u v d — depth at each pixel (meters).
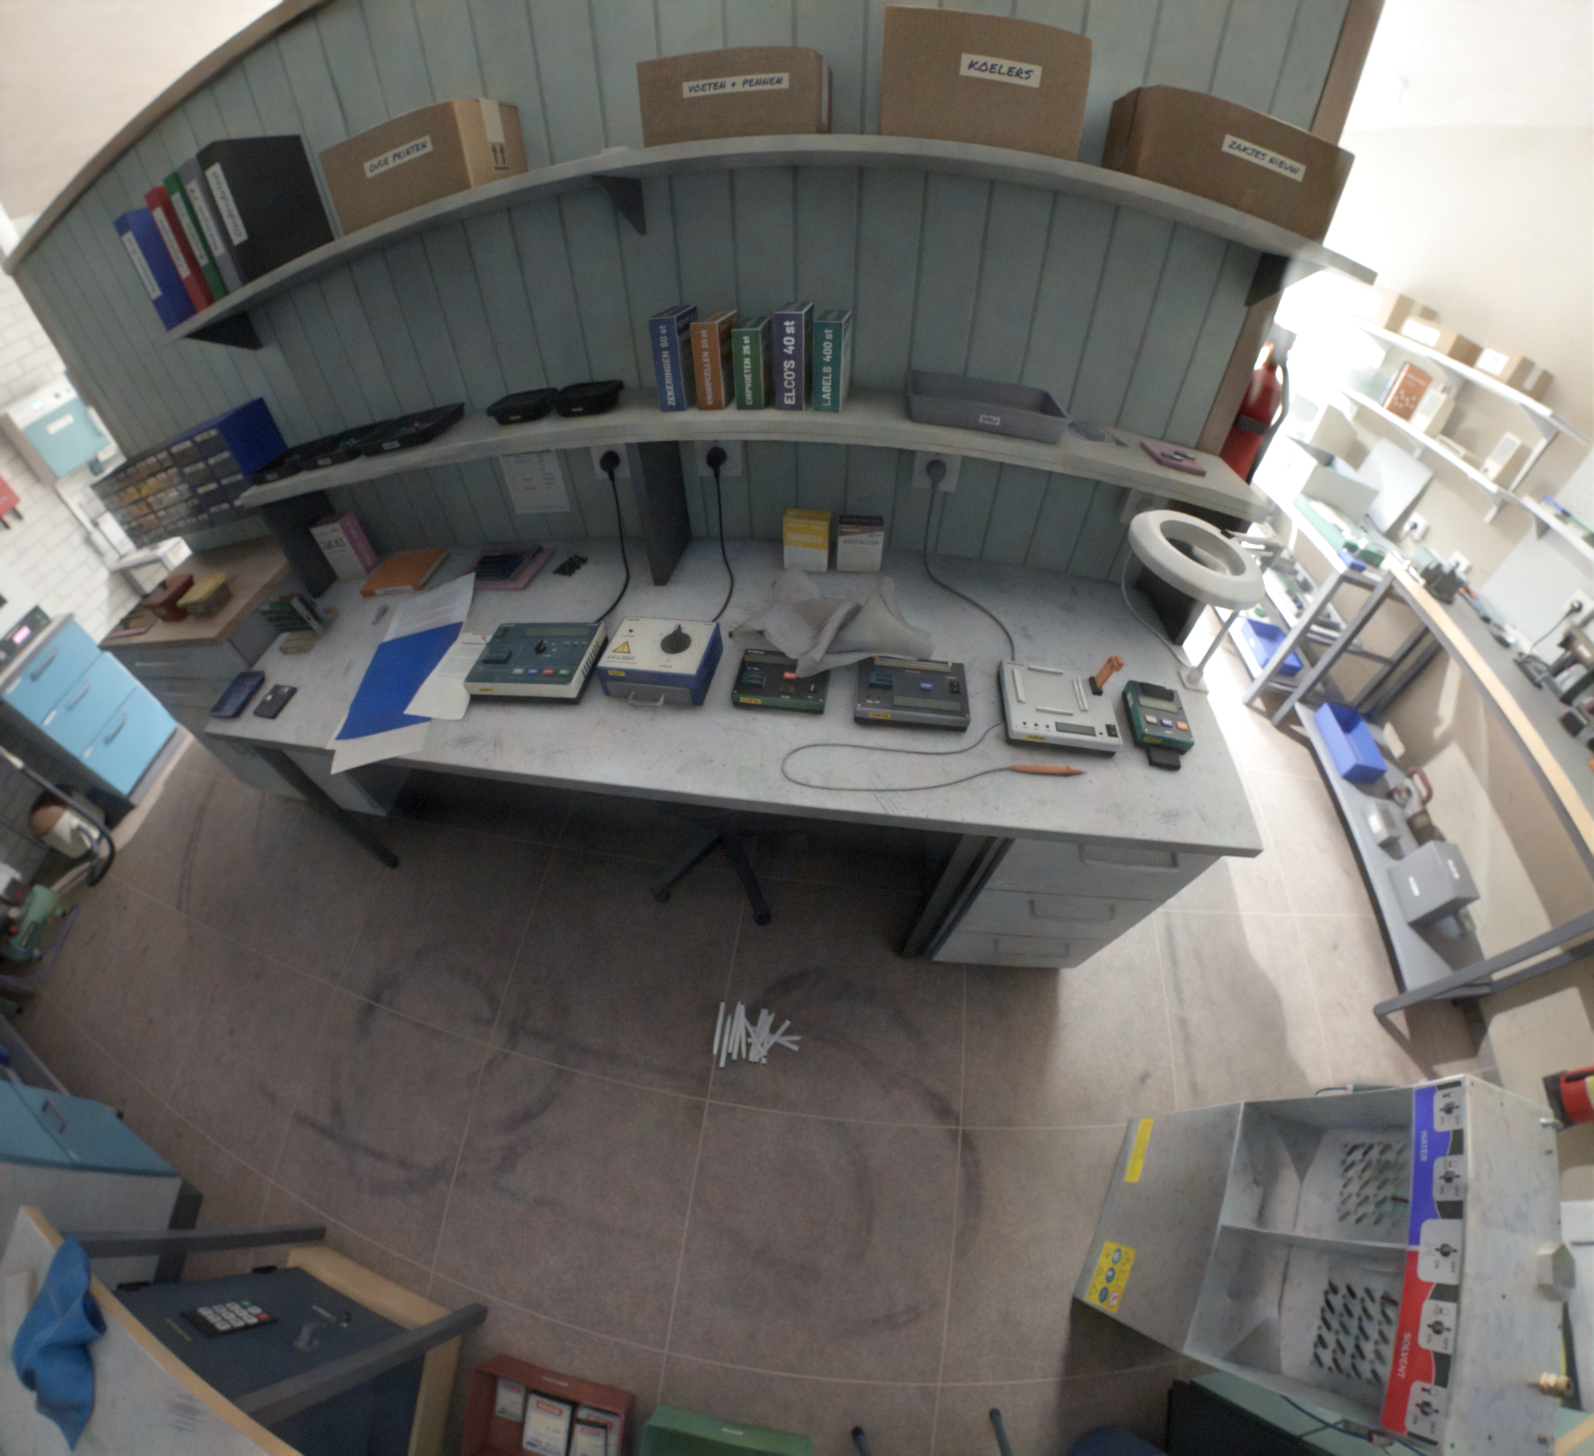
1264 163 0.303
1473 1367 0.184
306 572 1.006
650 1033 1.223
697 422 0.704
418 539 1.134
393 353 0.745
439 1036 1.176
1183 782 0.729
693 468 0.971
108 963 1.132
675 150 0.405
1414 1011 1.112
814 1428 0.702
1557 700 0.784
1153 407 0.727
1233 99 0.319
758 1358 0.795
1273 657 1.692
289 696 0.842
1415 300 1.005
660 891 1.373
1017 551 1.029
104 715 1.330
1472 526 1.109
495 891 1.428
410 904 1.389
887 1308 0.860
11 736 1.113
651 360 0.793
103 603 1.494
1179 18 0.261
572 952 1.336
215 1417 0.212
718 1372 0.773
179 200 0.318
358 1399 0.463
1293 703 1.693
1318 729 1.596
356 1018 1.176
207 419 0.789
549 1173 1.011
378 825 1.545
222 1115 0.945
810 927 1.391
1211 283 0.534
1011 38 0.277
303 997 1.188
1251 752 1.740
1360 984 1.193
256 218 0.394
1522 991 0.880
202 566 1.050
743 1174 1.039
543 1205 0.965
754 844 1.532
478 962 1.303
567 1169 1.020
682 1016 1.251
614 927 1.381
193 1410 0.208
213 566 1.034
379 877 1.435
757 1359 0.794
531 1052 1.176
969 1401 0.723
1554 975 0.784
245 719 0.819
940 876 0.952
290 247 0.470
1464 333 0.930
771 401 0.750
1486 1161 0.306
